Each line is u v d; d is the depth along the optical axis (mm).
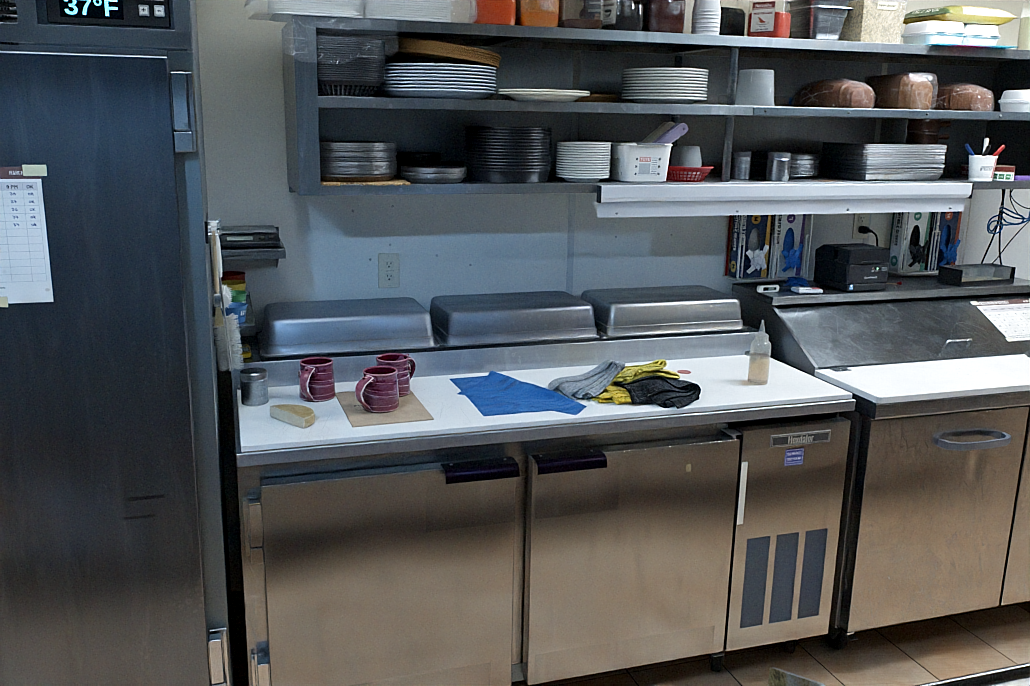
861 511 2711
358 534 2284
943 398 2679
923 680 2824
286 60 2607
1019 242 3751
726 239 3333
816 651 2969
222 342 2239
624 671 2845
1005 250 3738
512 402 2493
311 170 2431
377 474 2266
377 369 2439
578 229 3161
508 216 3075
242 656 2890
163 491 2081
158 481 2072
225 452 2972
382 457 2314
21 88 1816
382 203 2940
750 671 2855
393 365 2492
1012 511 2892
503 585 2441
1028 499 2900
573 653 2558
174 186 1941
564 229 3146
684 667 2870
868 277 3187
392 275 2995
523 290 3152
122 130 1887
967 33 3012
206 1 2655
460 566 2390
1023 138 3405
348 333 2673
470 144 2654
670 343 2974
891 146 2973
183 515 2107
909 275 3624
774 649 2976
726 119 2792
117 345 1980
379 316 2697
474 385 2645
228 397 2934
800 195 2865
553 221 3127
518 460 2430
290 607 2274
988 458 2810
